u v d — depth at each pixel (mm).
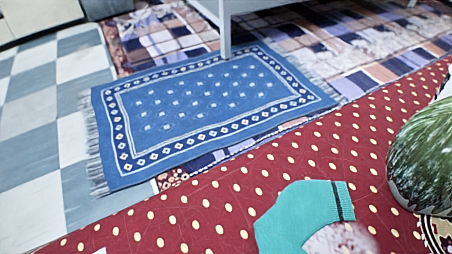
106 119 1026
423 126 247
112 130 982
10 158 894
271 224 306
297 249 280
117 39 1510
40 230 704
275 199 331
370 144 391
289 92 1117
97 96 1131
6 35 1446
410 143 257
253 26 1580
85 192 798
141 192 799
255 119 1005
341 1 1903
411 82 508
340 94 1109
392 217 306
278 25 1587
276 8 1781
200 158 881
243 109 1046
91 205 766
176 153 894
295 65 1263
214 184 349
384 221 304
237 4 1267
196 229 306
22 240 678
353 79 1186
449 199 256
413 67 1265
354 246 285
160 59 1331
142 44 1451
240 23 1612
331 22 1623
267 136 946
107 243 293
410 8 1874
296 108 1045
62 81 1232
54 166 869
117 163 873
